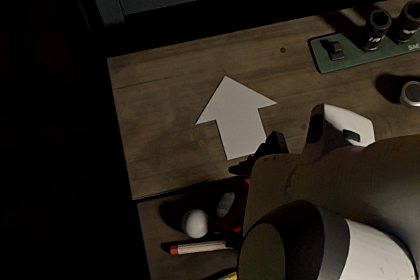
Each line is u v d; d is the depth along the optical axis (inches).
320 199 22.73
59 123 68.88
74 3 78.66
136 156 40.13
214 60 42.04
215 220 31.74
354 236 18.80
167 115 40.93
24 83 68.00
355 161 21.59
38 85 68.84
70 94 69.89
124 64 42.07
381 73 41.54
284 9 65.53
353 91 41.20
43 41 67.91
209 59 42.07
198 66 41.93
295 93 41.23
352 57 41.71
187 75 41.75
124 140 40.47
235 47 42.30
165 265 38.06
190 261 38.11
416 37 42.06
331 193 22.36
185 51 42.28
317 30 42.57
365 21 42.71
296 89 41.31
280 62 41.91
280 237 18.27
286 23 42.77
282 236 18.19
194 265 38.03
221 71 41.79
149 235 38.62
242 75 41.68
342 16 42.85
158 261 38.14
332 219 18.72
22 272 57.22
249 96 41.16
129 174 39.79
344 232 18.56
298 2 65.75
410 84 39.73
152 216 38.97
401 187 19.46
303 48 42.19
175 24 65.24
